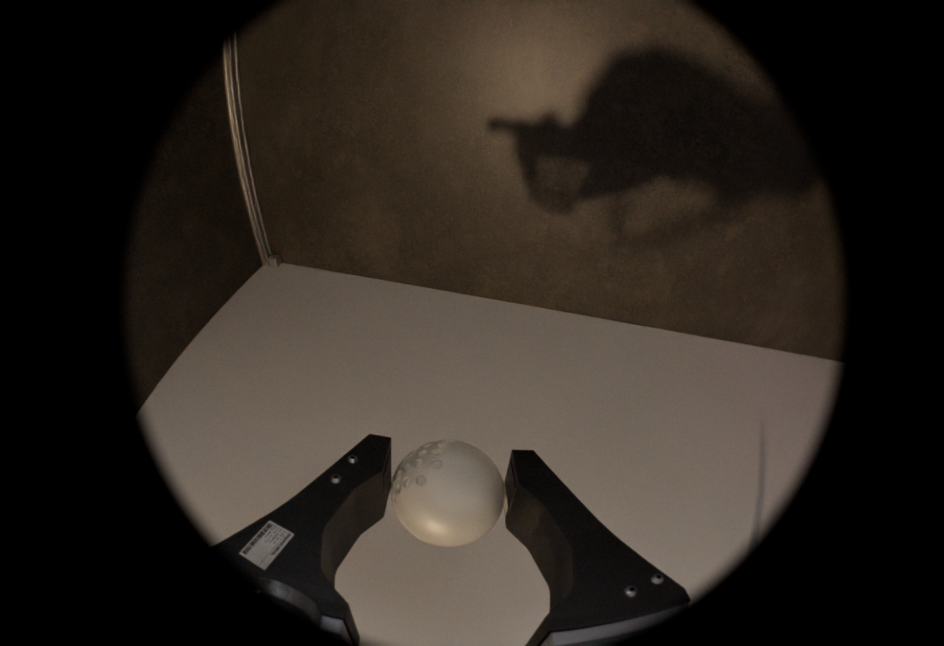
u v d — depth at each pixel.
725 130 0.311
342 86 0.371
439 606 0.219
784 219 0.348
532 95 0.347
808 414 0.365
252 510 0.258
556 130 0.367
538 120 0.364
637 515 0.288
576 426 0.373
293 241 0.546
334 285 0.539
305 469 0.306
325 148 0.431
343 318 0.483
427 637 0.194
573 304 0.513
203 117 0.345
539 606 0.222
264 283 0.533
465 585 0.237
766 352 0.471
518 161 0.400
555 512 0.098
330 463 0.317
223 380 0.373
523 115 0.364
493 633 0.201
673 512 0.286
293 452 0.319
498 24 0.301
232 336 0.434
